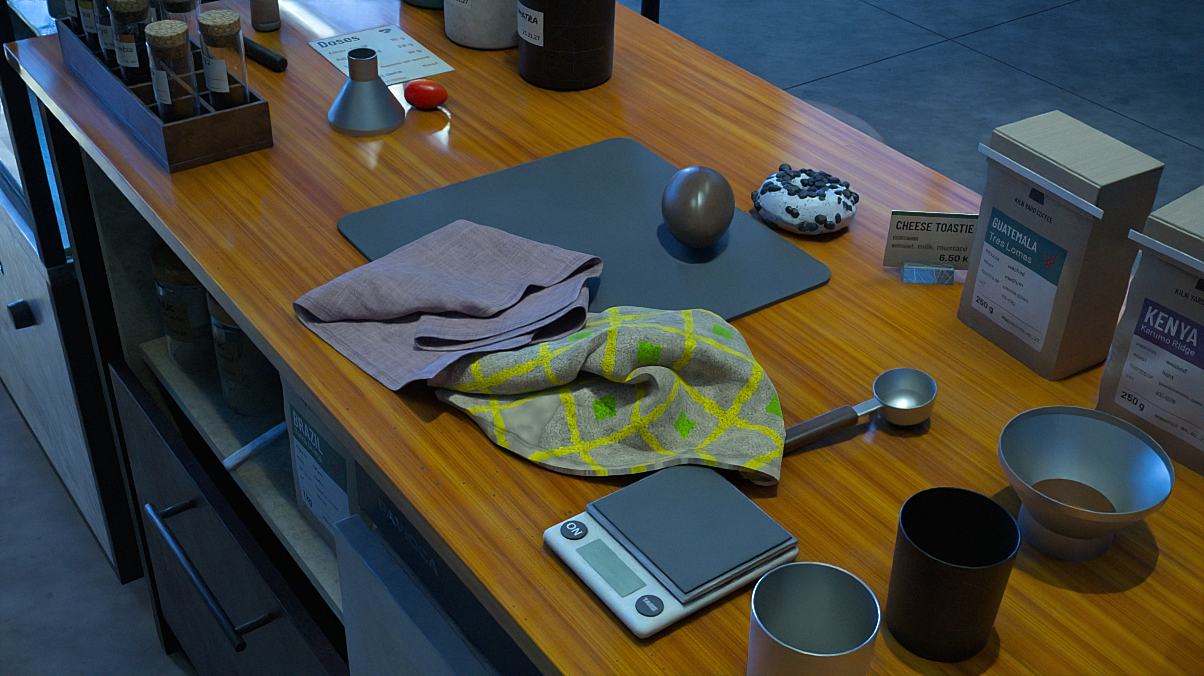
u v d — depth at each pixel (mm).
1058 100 3514
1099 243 908
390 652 971
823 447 900
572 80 1339
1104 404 927
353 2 1523
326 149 1229
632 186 1180
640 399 887
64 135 1456
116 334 1610
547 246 1050
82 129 1247
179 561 1390
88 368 1704
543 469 873
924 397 929
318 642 1245
